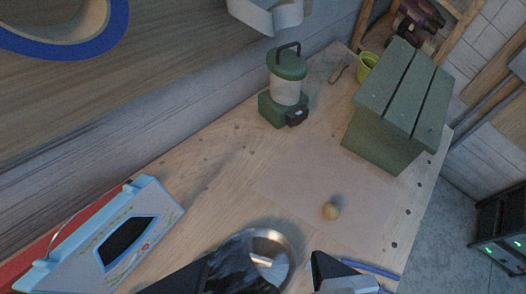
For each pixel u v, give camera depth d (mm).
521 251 1715
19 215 327
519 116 1479
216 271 415
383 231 649
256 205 527
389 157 682
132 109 377
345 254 574
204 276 118
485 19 1198
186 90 446
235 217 498
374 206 669
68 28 216
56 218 375
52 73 254
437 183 2117
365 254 597
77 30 217
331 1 713
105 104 318
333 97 773
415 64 686
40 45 196
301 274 511
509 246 1716
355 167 696
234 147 558
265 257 472
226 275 423
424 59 723
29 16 218
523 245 1652
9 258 343
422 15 967
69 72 266
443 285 1696
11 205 312
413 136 547
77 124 303
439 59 956
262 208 530
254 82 617
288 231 535
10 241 337
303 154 635
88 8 221
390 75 605
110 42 234
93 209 368
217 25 395
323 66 813
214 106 539
